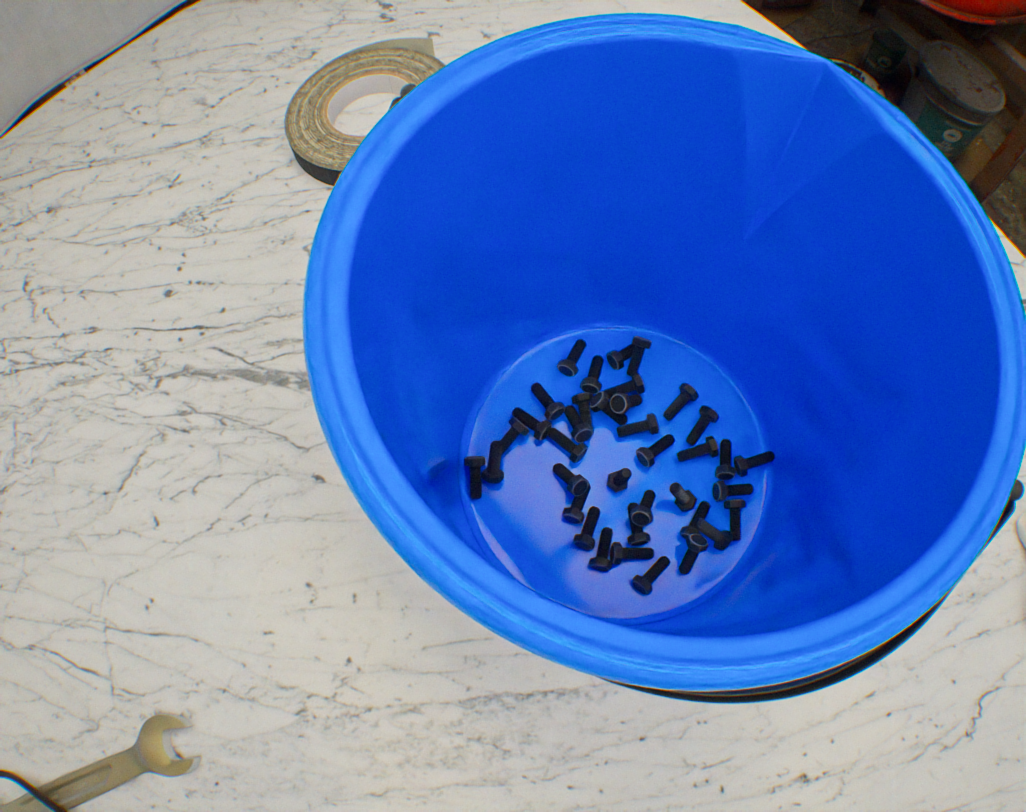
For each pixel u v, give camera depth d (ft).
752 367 1.527
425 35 2.072
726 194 1.182
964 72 4.686
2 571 1.469
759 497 1.525
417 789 1.330
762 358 1.472
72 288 1.760
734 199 1.183
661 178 1.192
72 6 1.849
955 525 0.658
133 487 1.557
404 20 2.104
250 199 1.845
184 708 1.375
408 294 1.017
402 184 0.874
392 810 1.311
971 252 0.794
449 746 1.365
